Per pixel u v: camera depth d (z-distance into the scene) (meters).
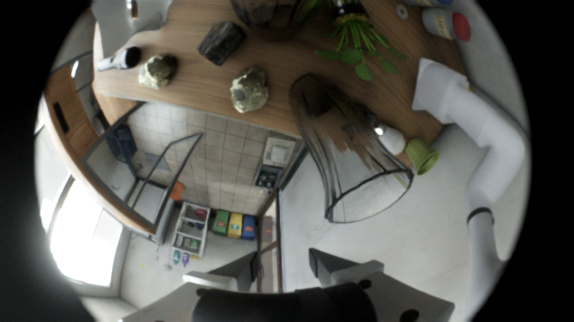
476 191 0.072
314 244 0.848
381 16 0.117
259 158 1.481
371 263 0.057
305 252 0.910
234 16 0.130
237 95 0.179
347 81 0.209
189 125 1.147
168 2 0.070
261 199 2.049
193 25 0.126
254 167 1.571
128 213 0.379
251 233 2.167
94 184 0.216
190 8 0.103
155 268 1.176
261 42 0.165
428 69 0.151
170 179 1.688
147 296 0.722
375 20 0.126
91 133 0.209
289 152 1.313
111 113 0.465
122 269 0.742
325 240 0.761
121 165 1.165
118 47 0.071
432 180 0.300
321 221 0.864
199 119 1.119
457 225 0.162
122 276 0.651
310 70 0.198
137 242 1.272
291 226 1.260
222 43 0.130
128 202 1.238
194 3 0.098
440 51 0.120
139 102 0.509
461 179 0.190
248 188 1.844
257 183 1.670
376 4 0.103
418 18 0.091
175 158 1.415
